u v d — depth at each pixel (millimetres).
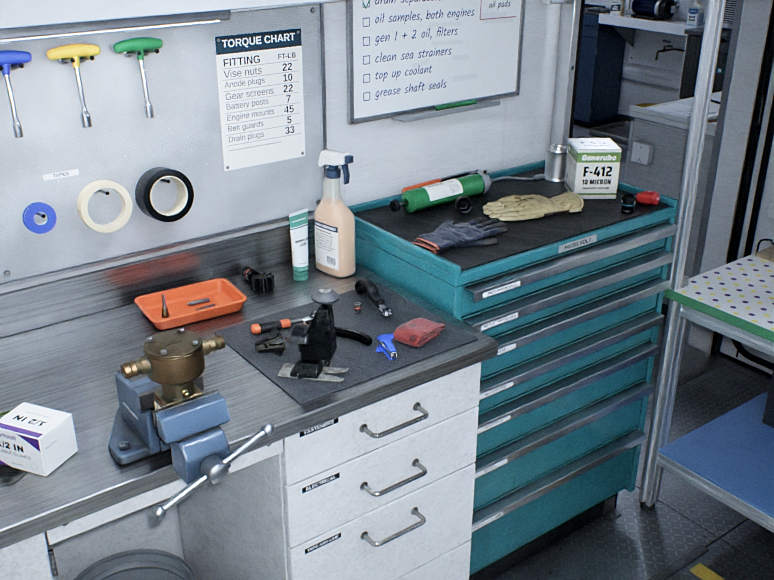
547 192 2349
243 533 1853
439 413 1796
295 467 1605
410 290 2000
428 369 1664
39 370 1651
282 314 1862
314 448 1618
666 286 2299
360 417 1663
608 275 2136
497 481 2201
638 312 2323
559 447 2317
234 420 1497
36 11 1427
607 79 6801
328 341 1578
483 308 1946
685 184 2264
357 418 1659
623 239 2140
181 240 1936
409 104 2201
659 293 2347
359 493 1733
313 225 2140
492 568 2391
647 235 2169
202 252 1980
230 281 2025
